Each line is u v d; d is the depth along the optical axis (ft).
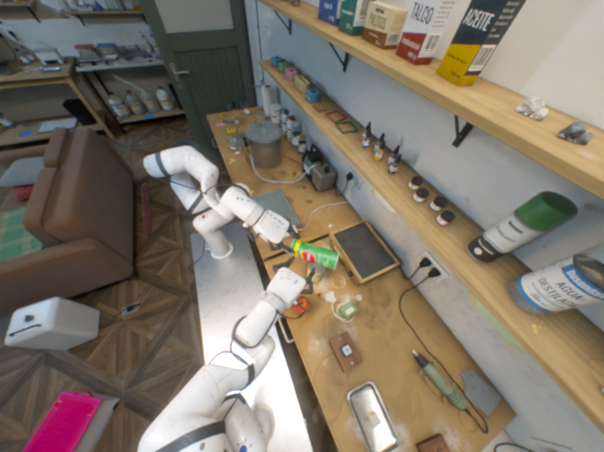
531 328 1.465
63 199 4.215
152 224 6.837
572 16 1.192
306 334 2.648
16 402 4.149
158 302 5.412
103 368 4.543
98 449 3.837
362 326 2.740
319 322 2.741
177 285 5.699
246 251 3.923
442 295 2.723
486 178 1.840
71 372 4.473
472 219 2.050
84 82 8.787
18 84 7.130
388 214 3.167
